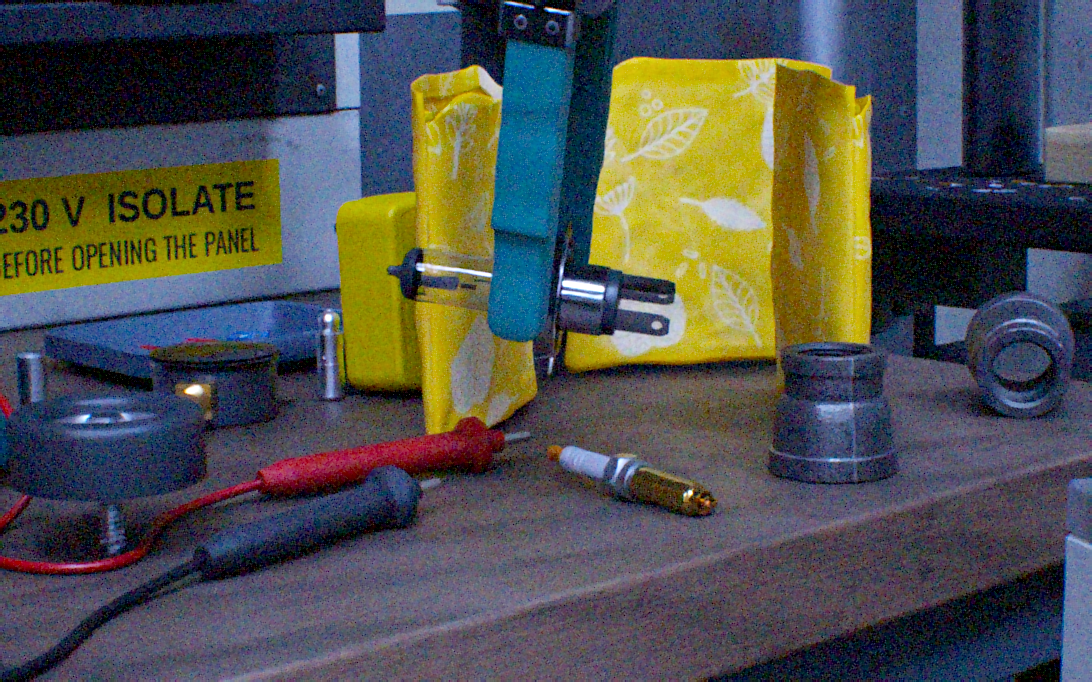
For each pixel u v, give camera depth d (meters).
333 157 1.221
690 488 0.674
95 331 0.993
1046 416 0.826
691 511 0.674
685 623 0.623
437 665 0.561
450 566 0.620
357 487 0.658
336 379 0.883
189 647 0.543
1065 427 0.803
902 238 1.388
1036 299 0.844
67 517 0.686
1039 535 0.742
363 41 1.405
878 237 1.403
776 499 0.697
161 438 0.613
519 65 0.616
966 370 0.933
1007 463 0.743
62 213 1.106
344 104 1.222
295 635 0.553
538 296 0.648
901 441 0.784
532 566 0.619
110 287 1.132
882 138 1.774
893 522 0.684
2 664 0.528
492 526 0.667
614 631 0.604
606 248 0.923
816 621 0.664
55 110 1.094
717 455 0.767
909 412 0.840
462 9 1.019
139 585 0.603
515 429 0.820
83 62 1.102
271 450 0.788
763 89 0.928
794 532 0.654
